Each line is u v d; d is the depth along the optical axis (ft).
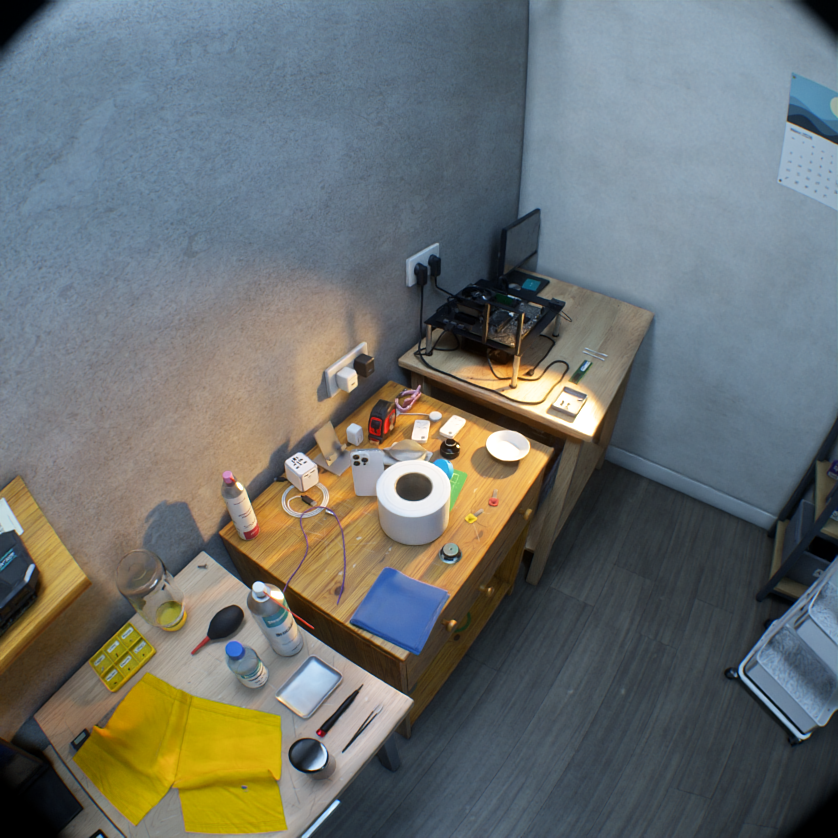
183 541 3.365
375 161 3.624
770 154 3.941
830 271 4.182
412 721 4.501
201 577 3.347
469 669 5.202
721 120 4.073
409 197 4.191
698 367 5.966
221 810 2.060
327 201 3.391
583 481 6.712
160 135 2.075
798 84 3.209
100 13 1.354
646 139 4.743
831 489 4.663
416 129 3.857
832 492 4.596
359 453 3.630
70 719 2.297
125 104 1.799
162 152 2.140
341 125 3.152
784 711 3.953
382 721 2.637
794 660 4.457
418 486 3.744
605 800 3.855
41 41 1.186
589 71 4.591
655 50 3.993
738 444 6.144
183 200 2.404
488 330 4.687
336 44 2.719
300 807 2.161
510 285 5.599
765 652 4.931
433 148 4.173
